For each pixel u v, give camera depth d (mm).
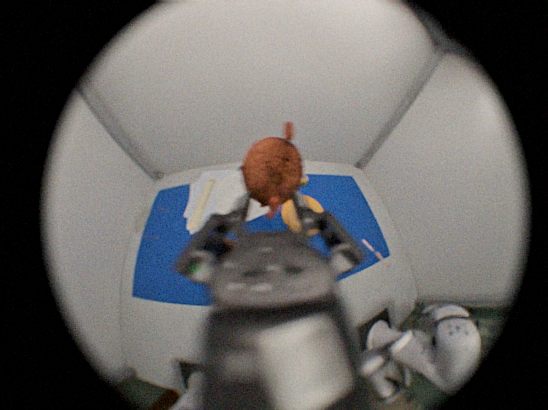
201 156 461
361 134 493
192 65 134
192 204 401
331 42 133
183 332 183
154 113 196
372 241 442
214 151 463
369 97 300
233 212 89
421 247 355
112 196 182
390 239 465
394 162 468
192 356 149
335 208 498
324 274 55
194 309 232
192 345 169
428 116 206
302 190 520
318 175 594
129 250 240
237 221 76
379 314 258
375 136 500
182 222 358
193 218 373
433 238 296
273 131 448
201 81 190
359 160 693
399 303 304
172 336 162
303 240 67
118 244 199
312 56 182
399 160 434
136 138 223
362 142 546
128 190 262
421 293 308
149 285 216
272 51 163
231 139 435
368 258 399
